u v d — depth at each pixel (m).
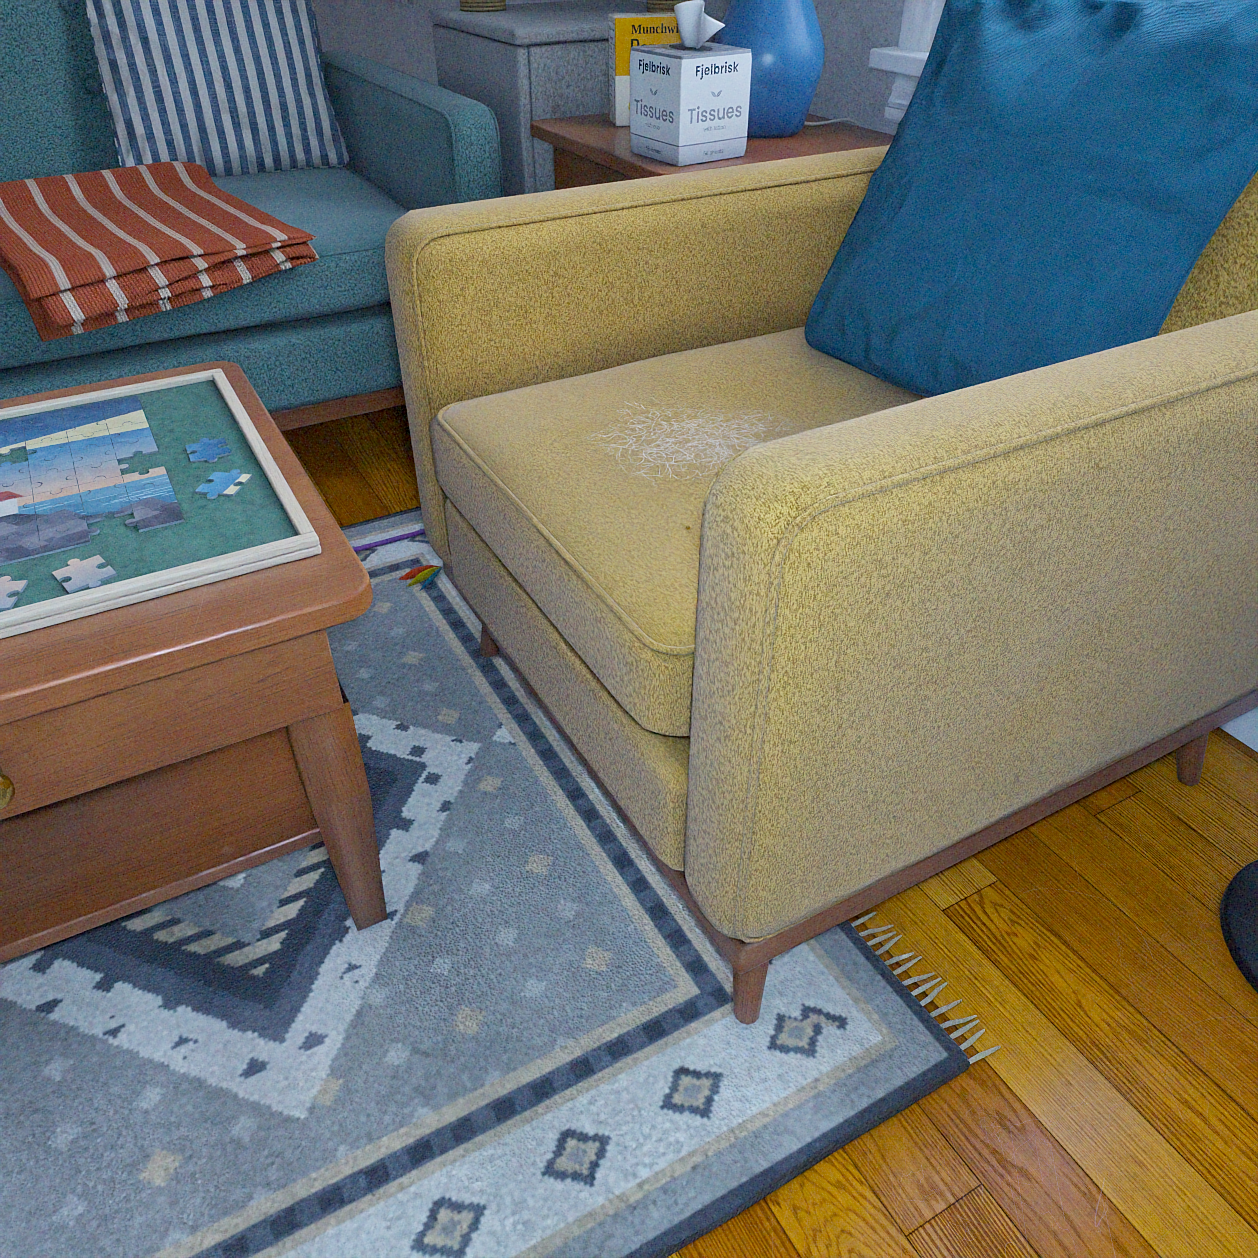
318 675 0.799
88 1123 0.857
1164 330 0.945
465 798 1.160
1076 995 0.959
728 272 1.176
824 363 1.120
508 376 1.107
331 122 1.890
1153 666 0.854
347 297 1.563
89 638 0.704
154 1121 0.857
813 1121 0.855
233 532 0.802
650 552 0.805
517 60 1.511
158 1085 0.883
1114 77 0.838
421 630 1.425
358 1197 0.807
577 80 1.568
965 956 0.994
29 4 1.730
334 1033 0.923
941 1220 0.798
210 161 1.815
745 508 0.567
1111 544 0.707
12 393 1.416
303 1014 0.939
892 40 1.416
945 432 0.603
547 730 1.253
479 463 0.964
